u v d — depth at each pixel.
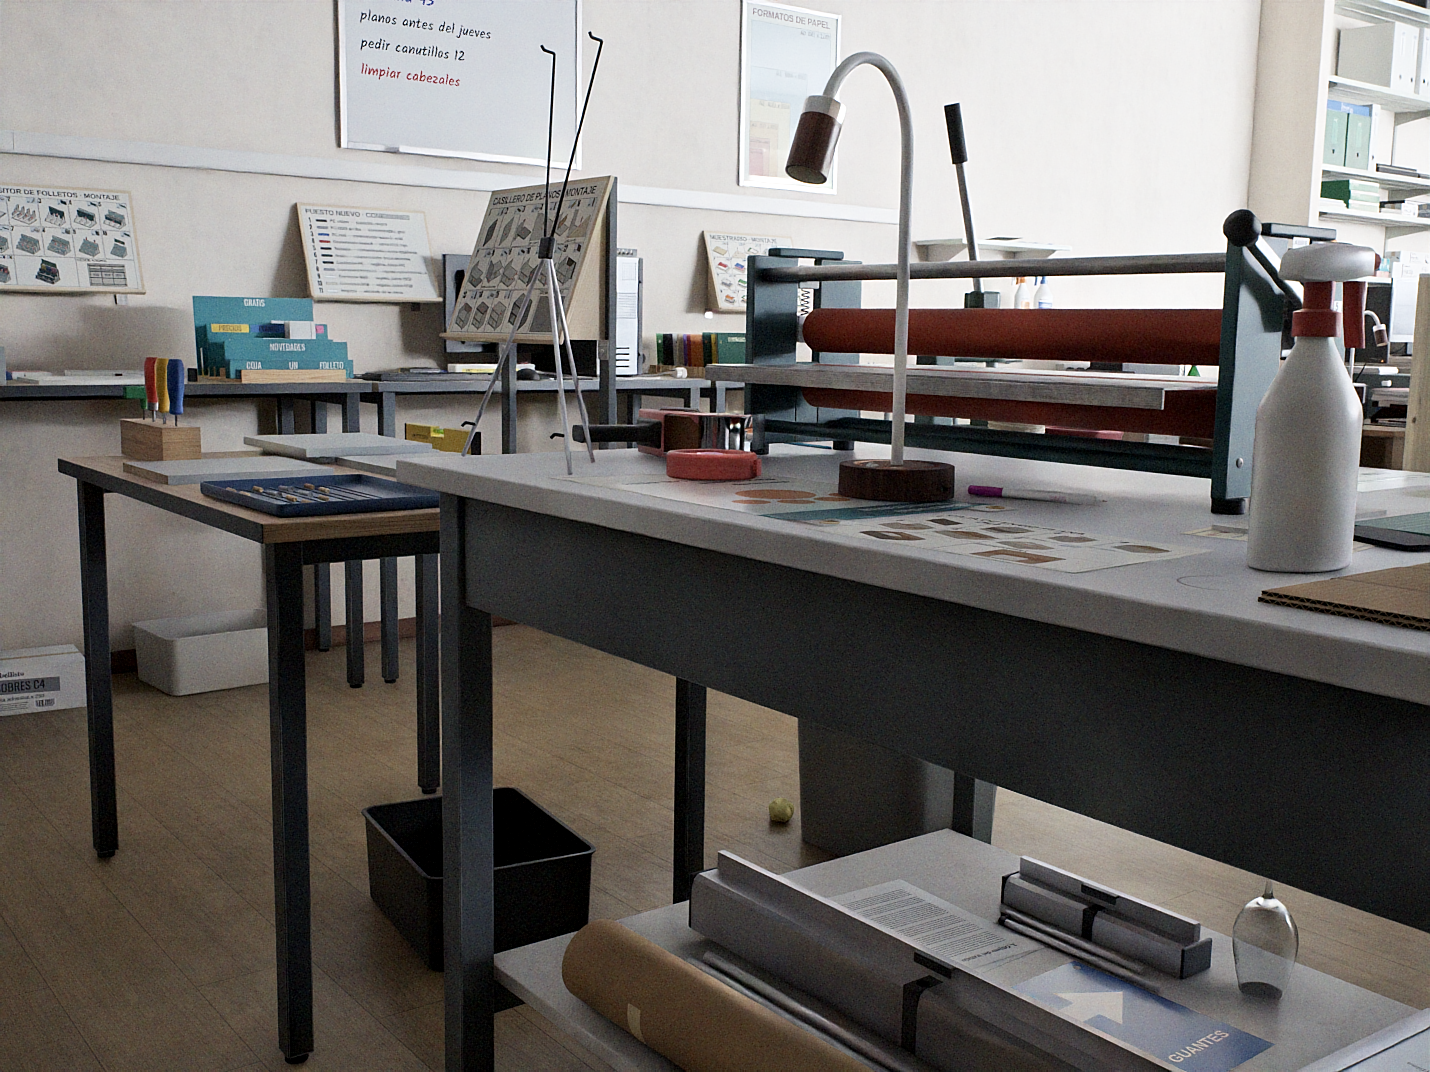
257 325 4.177
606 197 2.602
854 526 1.278
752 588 1.362
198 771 3.469
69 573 4.296
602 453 1.972
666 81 5.358
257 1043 2.170
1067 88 6.697
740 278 5.582
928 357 2.247
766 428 1.985
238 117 4.432
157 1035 2.189
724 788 3.413
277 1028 2.217
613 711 4.077
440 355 4.939
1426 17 7.971
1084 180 6.848
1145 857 3.011
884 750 2.836
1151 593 0.976
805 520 1.294
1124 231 7.074
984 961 1.978
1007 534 1.245
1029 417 1.696
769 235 5.724
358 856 2.936
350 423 4.166
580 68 5.114
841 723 1.275
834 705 1.281
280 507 2.005
